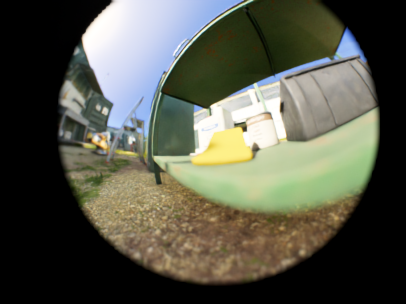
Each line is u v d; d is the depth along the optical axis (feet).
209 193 0.209
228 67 1.445
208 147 0.733
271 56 1.046
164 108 2.921
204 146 1.476
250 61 1.269
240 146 0.580
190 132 3.678
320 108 0.244
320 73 0.200
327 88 0.178
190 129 3.726
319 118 0.251
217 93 2.301
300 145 0.307
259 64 1.316
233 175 0.210
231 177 0.195
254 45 0.888
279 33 0.496
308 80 0.299
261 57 1.128
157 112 1.619
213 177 0.216
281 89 0.579
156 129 1.516
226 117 1.497
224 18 0.444
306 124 0.325
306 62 0.805
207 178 0.226
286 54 0.871
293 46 0.615
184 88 1.881
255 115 1.192
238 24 0.534
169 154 2.595
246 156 0.405
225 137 0.853
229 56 1.176
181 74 1.435
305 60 0.770
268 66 1.327
